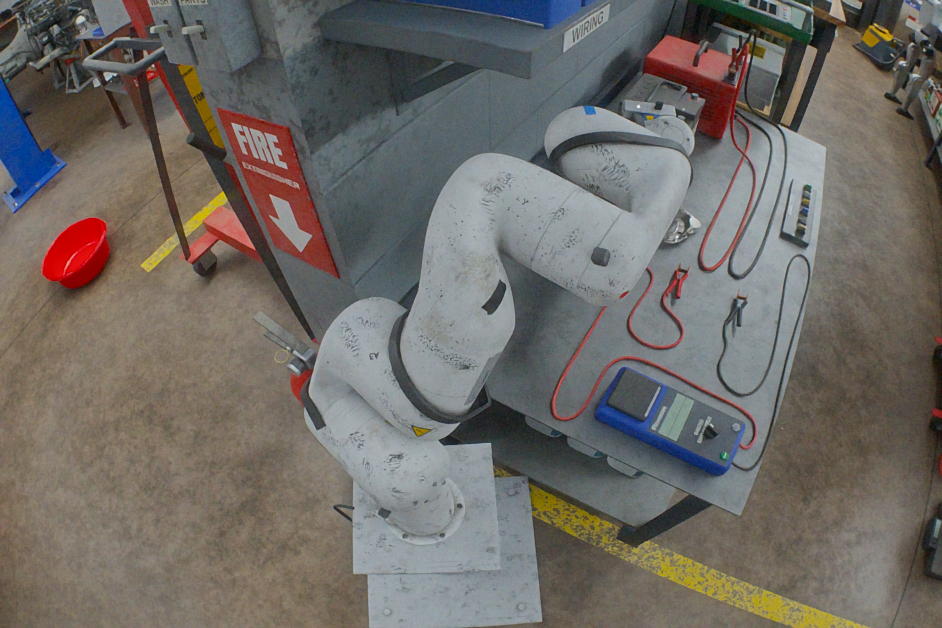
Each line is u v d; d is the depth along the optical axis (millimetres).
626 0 514
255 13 423
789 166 1266
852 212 2031
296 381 984
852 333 1635
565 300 1007
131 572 1207
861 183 2170
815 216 1145
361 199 709
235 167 710
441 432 471
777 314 970
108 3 1776
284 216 735
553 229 398
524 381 909
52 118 3053
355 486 785
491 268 403
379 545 727
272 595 1208
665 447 796
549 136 471
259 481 1414
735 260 1058
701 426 794
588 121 448
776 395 863
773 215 1132
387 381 453
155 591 1180
